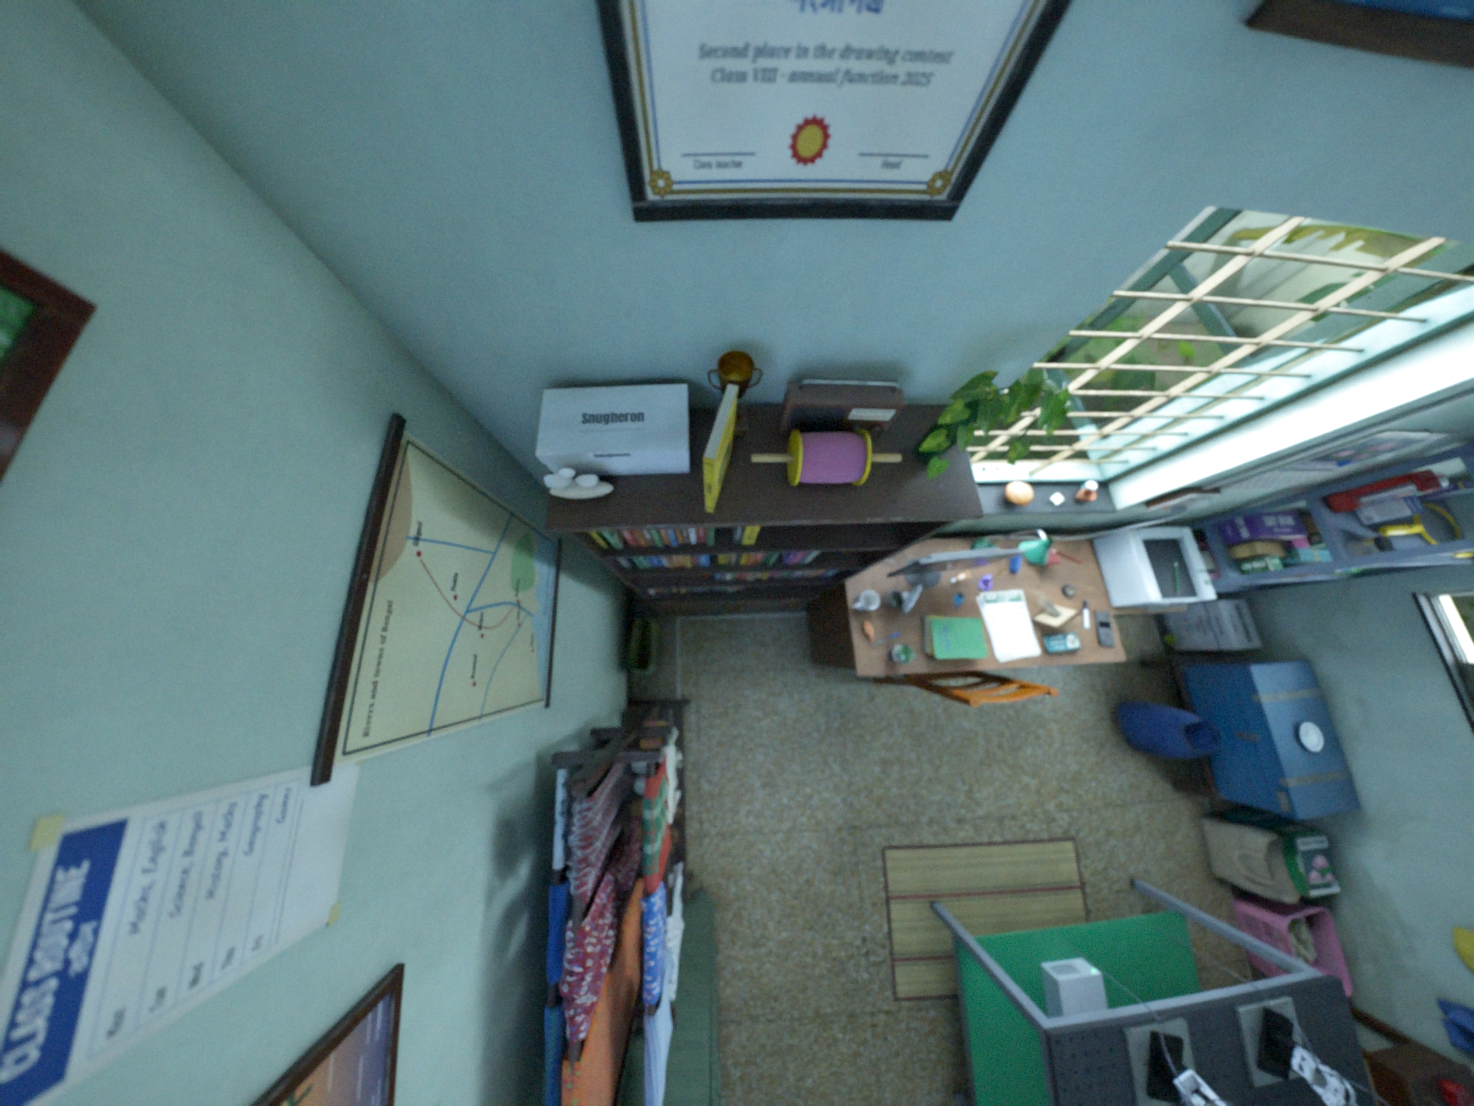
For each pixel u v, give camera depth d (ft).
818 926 6.363
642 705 6.736
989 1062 5.212
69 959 0.790
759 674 7.569
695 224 1.535
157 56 0.902
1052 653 5.288
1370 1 0.825
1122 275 1.757
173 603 1.080
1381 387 2.799
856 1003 6.036
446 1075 2.056
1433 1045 4.474
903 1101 5.631
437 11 0.921
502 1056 2.627
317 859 1.472
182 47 0.897
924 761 7.114
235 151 1.153
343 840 1.595
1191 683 6.658
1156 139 1.220
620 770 3.882
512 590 3.202
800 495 2.478
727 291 1.847
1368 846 5.275
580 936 2.557
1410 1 0.817
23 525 0.782
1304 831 5.846
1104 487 5.296
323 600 1.581
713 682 7.523
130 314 0.970
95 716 0.895
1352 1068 3.686
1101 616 5.403
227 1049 1.087
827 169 1.327
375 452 1.872
